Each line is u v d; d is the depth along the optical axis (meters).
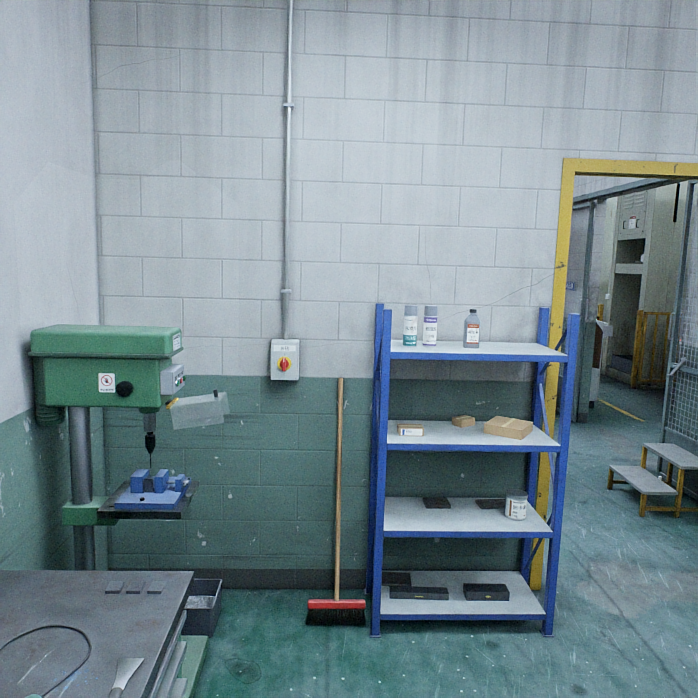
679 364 4.721
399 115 2.836
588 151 2.900
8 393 2.085
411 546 3.166
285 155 2.804
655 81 2.864
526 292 2.990
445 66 2.812
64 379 2.180
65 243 2.516
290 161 2.846
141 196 2.840
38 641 1.414
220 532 3.108
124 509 2.214
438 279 2.961
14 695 1.238
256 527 3.113
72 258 2.589
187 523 3.093
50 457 2.420
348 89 2.809
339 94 2.810
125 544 3.096
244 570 3.145
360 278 2.943
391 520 2.818
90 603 1.575
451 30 2.789
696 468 4.180
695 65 2.861
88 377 2.183
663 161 2.922
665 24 2.827
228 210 2.867
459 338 3.010
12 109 2.068
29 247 2.210
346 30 2.769
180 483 2.325
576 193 6.956
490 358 2.613
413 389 3.039
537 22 2.801
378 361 2.888
